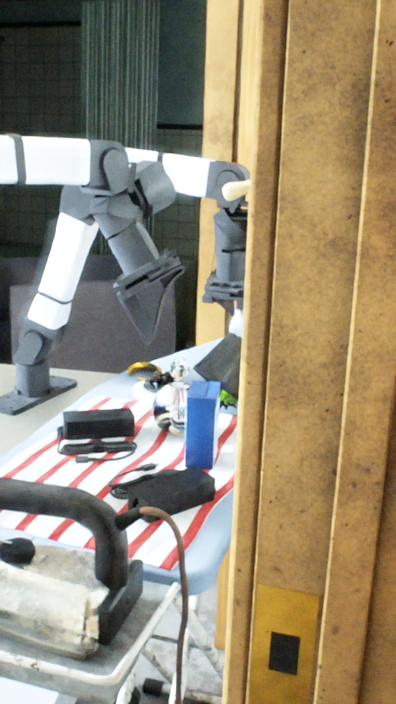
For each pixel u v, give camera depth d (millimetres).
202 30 4575
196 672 1898
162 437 1110
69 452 1035
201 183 1194
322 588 444
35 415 1307
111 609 643
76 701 1476
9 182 924
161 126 4790
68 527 844
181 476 914
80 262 1299
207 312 2361
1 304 3474
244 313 424
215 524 866
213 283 1257
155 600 739
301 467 428
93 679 599
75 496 661
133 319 1065
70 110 4941
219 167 1181
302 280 401
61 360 3009
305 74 375
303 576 446
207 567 781
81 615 645
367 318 385
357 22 361
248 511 452
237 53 2143
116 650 663
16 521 852
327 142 380
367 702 455
